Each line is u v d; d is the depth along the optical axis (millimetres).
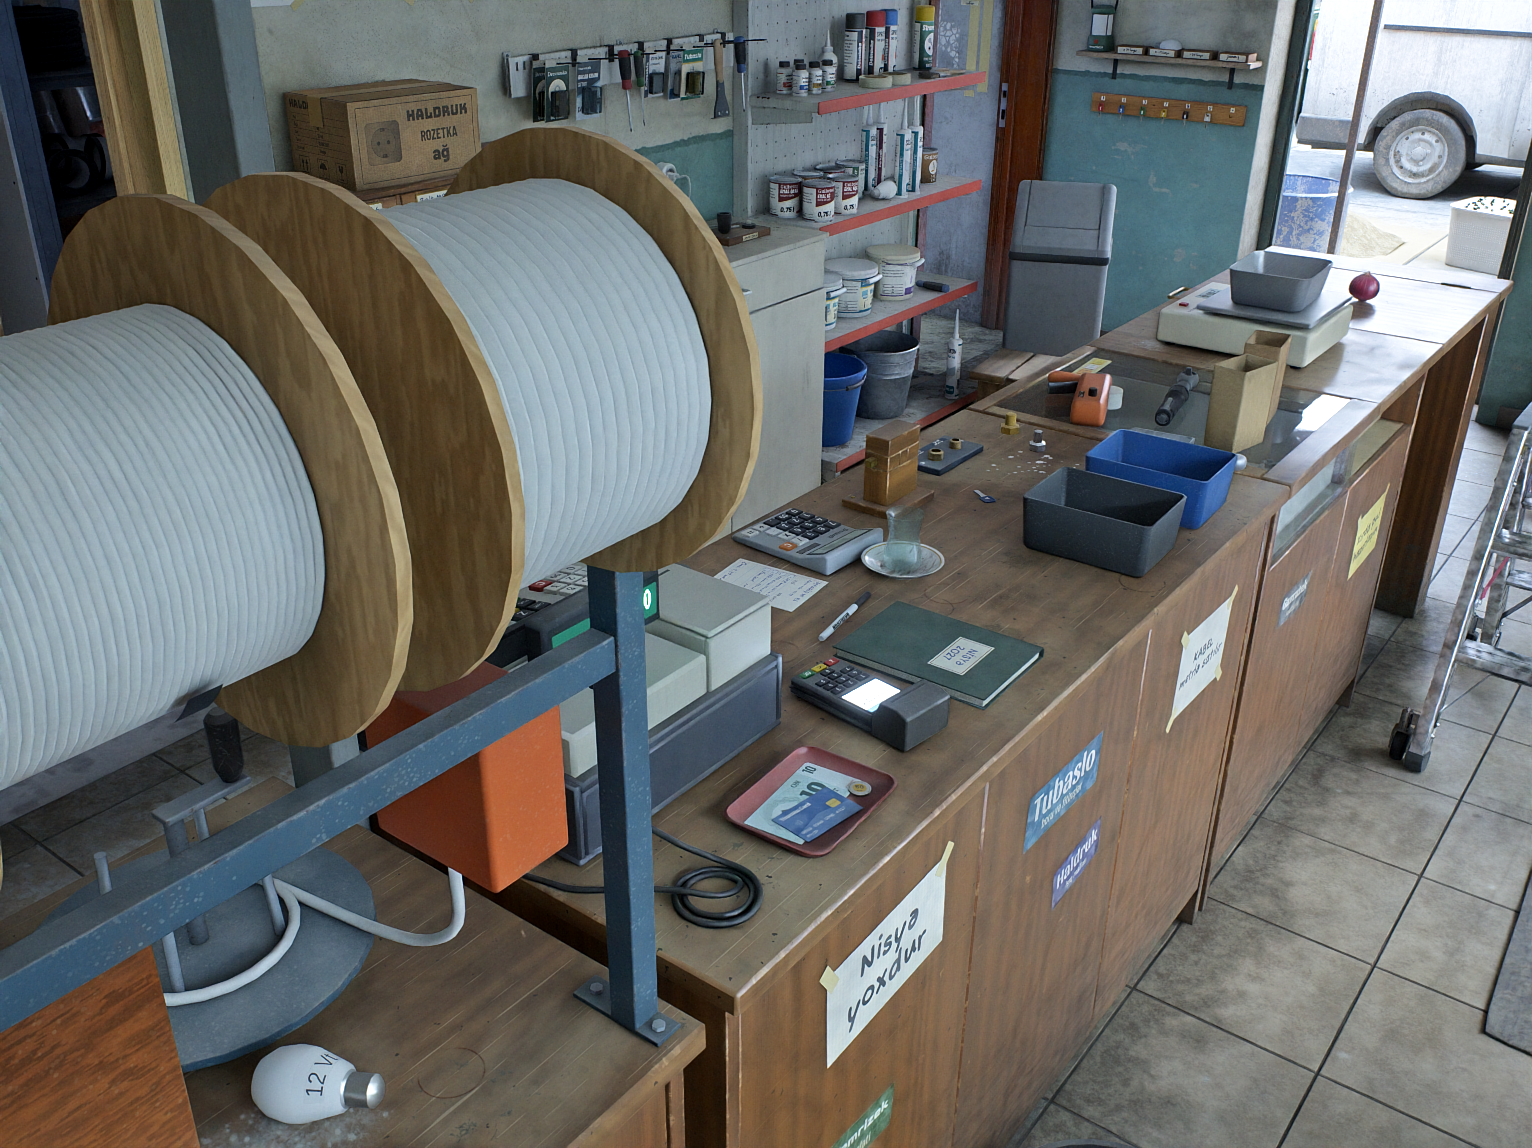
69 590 579
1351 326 3142
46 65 4018
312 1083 1076
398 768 879
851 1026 1510
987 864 1711
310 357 629
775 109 4157
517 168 893
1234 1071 2368
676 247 835
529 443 742
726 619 1502
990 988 1849
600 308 790
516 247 773
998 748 1593
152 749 3228
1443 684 3088
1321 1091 2329
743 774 1544
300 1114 1077
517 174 895
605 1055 1172
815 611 1892
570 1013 1215
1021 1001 1972
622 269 813
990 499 2236
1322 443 2477
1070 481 2145
